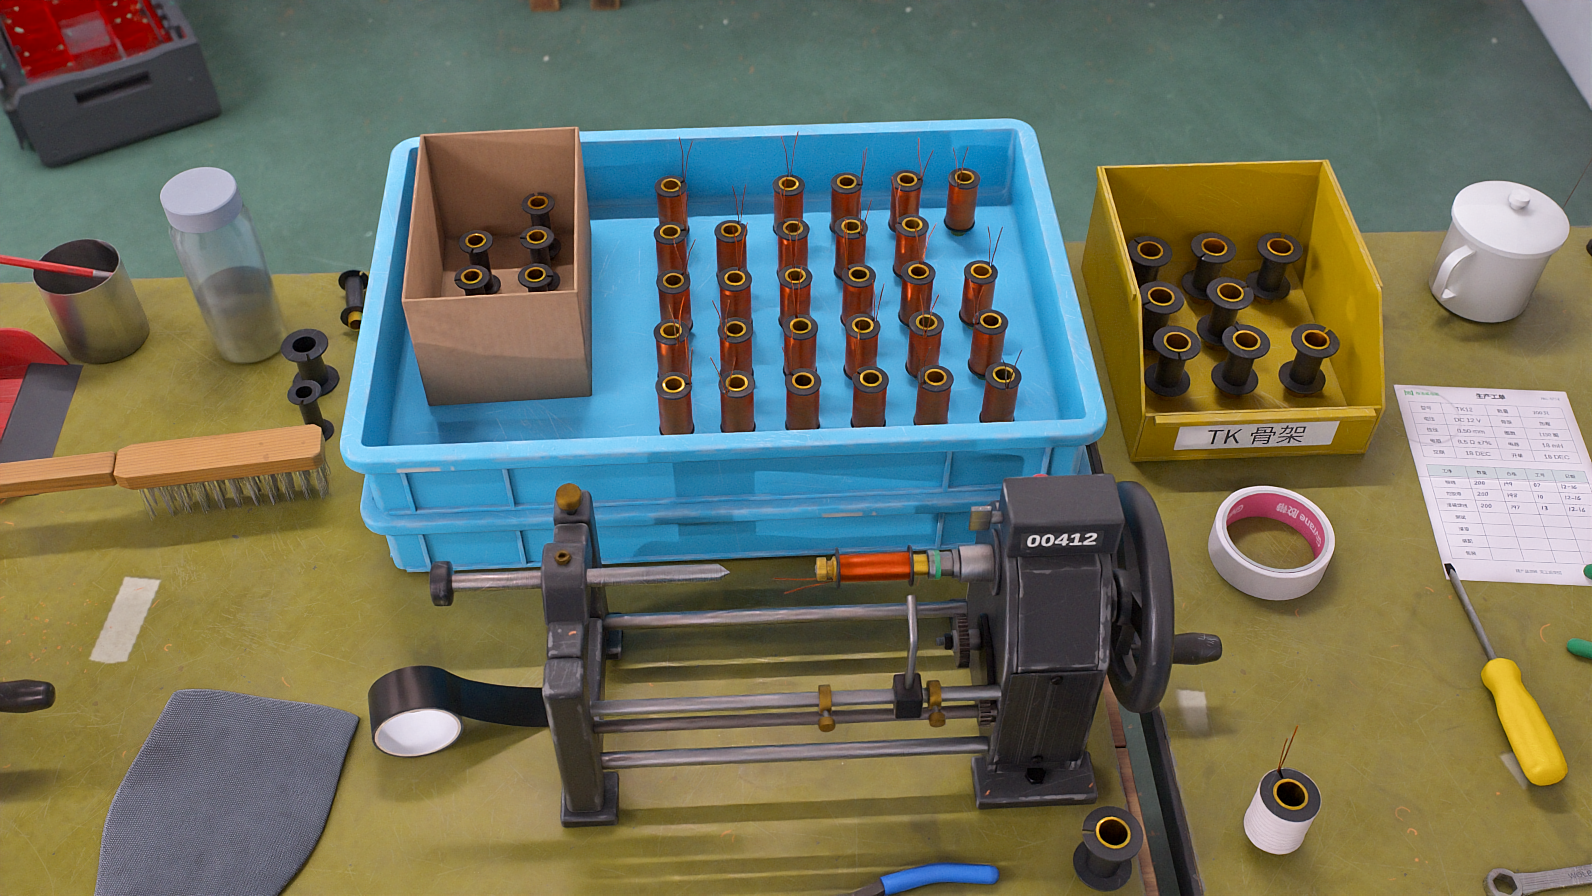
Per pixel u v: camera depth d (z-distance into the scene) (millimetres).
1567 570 1229
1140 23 3003
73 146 2684
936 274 1341
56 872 1067
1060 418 1229
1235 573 1207
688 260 1352
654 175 1382
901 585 1229
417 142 1348
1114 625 1095
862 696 1019
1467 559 1235
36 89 2584
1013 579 986
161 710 1151
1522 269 1358
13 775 1115
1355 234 1309
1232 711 1143
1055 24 2999
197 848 1071
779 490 1179
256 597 1218
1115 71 2901
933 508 1186
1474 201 1371
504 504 1173
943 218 1389
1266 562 1233
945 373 1181
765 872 1070
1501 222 1351
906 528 1224
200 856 1067
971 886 1064
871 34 2975
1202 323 1377
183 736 1129
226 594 1220
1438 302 1429
